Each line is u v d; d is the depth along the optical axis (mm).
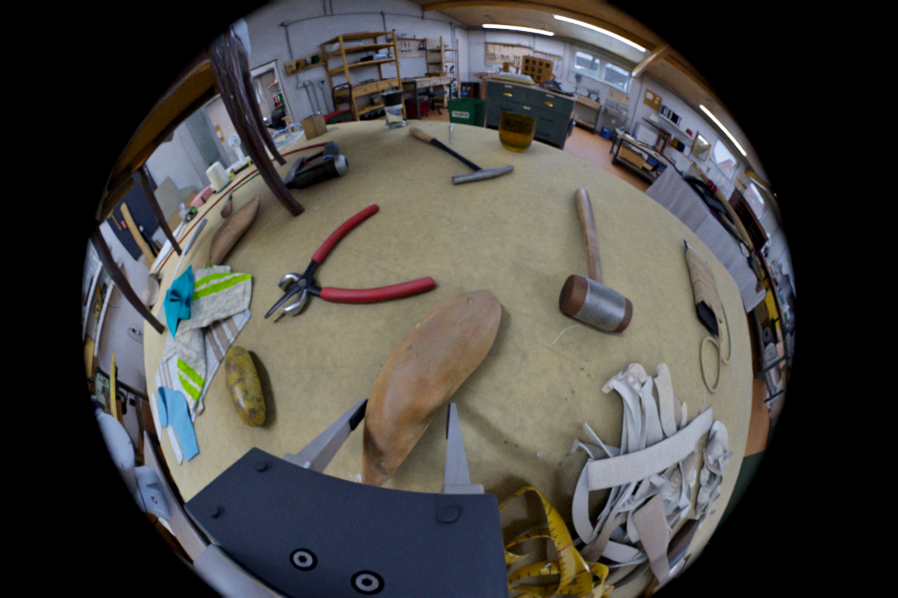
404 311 219
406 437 132
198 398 164
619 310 166
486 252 250
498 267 239
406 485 146
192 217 470
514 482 142
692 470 76
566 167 366
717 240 639
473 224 273
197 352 184
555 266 238
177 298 184
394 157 389
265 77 1858
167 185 648
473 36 2196
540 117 1397
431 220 280
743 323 161
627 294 217
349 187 341
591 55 1386
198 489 102
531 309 214
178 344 172
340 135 540
